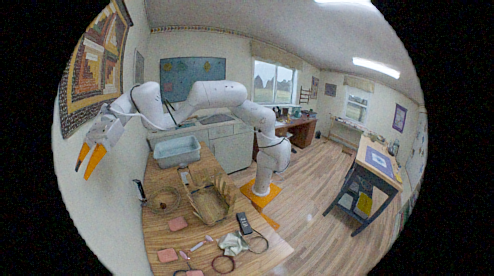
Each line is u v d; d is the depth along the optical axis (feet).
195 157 2.930
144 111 0.761
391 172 1.236
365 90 5.901
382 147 2.741
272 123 1.408
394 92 2.839
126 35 0.903
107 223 0.382
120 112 0.547
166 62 3.743
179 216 1.509
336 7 0.904
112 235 0.333
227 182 2.392
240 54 5.361
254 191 2.355
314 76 9.568
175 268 0.637
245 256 1.002
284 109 7.990
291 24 3.233
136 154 2.167
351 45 2.686
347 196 3.176
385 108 4.369
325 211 3.295
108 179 0.801
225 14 2.953
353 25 1.221
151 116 0.826
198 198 1.931
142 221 1.171
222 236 1.274
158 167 2.594
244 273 0.741
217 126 4.475
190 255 0.916
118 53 0.919
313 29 3.042
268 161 1.891
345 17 1.109
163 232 1.144
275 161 1.824
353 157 7.142
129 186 1.372
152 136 3.279
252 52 5.338
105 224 0.337
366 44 1.701
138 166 2.116
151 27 2.490
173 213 1.535
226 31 4.401
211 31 4.075
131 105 0.700
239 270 0.787
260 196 2.254
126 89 1.739
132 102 0.698
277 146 1.590
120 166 1.260
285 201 4.429
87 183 0.342
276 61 6.247
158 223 1.264
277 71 7.329
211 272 0.720
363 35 1.313
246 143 5.611
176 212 1.569
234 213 1.707
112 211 0.602
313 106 11.248
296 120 7.164
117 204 0.789
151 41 2.910
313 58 7.354
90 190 0.355
